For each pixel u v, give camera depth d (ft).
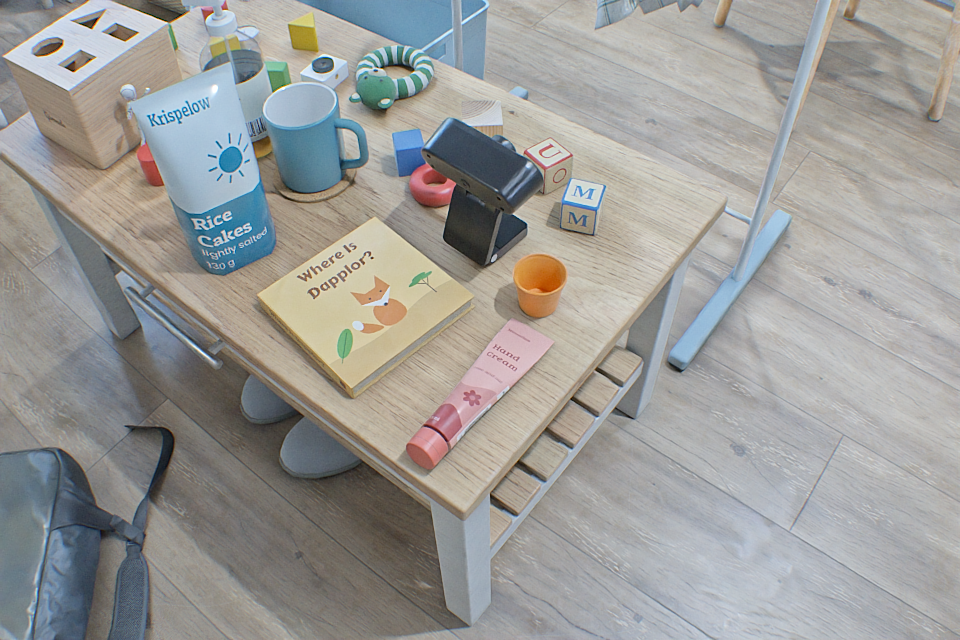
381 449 2.297
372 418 2.359
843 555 3.449
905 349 4.144
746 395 3.994
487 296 2.636
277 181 2.973
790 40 5.957
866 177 4.986
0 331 4.316
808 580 3.385
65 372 4.137
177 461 3.807
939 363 4.081
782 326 4.257
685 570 3.441
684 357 4.010
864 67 5.751
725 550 3.492
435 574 3.457
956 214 4.778
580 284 2.662
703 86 5.573
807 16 6.185
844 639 3.210
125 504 3.662
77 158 3.125
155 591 3.398
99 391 4.061
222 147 2.377
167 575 3.446
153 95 2.268
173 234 2.839
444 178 2.935
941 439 3.796
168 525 3.598
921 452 3.756
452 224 2.691
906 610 3.271
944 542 3.457
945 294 4.376
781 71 5.697
